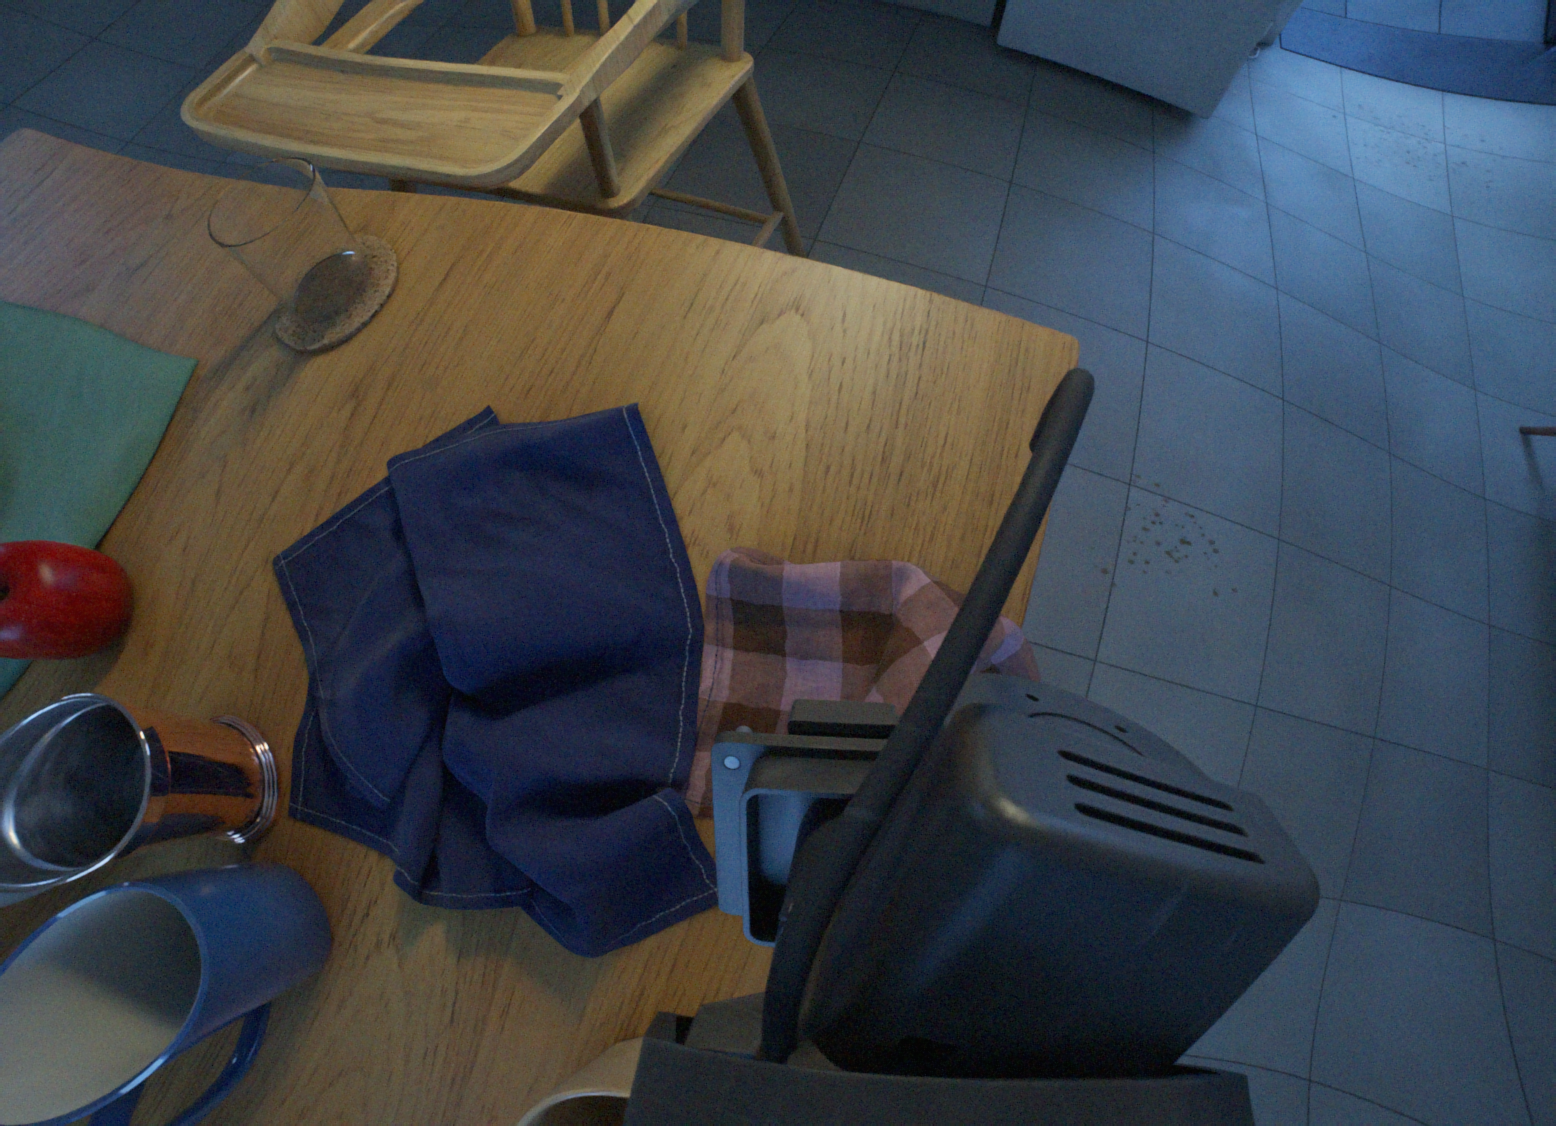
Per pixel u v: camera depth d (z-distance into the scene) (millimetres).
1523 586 1174
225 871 263
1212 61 1321
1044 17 1388
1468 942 961
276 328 405
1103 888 70
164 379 396
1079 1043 75
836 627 352
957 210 1374
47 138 470
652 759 324
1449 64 1702
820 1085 71
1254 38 1232
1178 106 1492
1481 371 1345
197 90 486
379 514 373
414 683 324
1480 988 940
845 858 81
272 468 381
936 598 318
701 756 342
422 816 307
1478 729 1078
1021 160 1432
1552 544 1206
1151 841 73
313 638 351
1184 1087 69
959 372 408
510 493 368
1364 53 1710
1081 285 1329
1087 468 1212
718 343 409
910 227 1354
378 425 390
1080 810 78
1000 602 90
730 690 352
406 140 474
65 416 389
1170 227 1397
